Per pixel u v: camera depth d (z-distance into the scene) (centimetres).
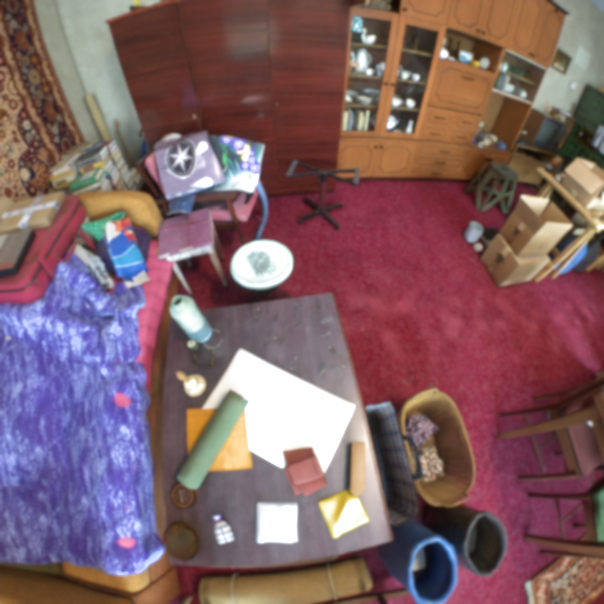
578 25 90.5
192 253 136.4
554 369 129.4
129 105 171.4
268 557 55.8
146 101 134.4
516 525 81.4
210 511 63.3
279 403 83.6
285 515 62.6
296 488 67.3
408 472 81.2
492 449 107.6
